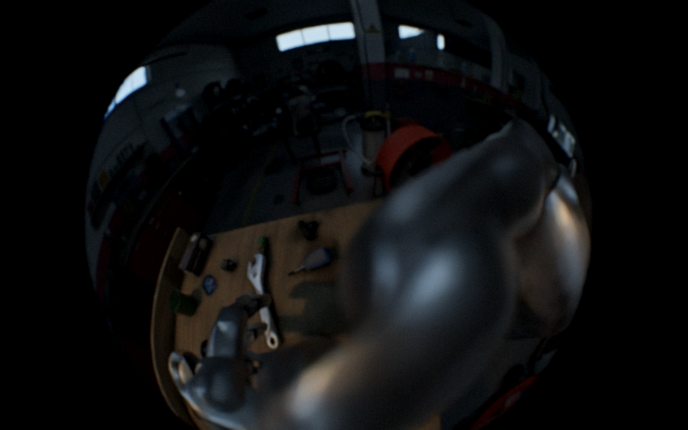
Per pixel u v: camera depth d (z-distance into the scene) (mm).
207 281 306
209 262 347
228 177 2575
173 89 1061
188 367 138
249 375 70
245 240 376
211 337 85
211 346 77
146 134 856
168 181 1122
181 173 1618
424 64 1194
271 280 297
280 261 323
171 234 1161
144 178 1003
